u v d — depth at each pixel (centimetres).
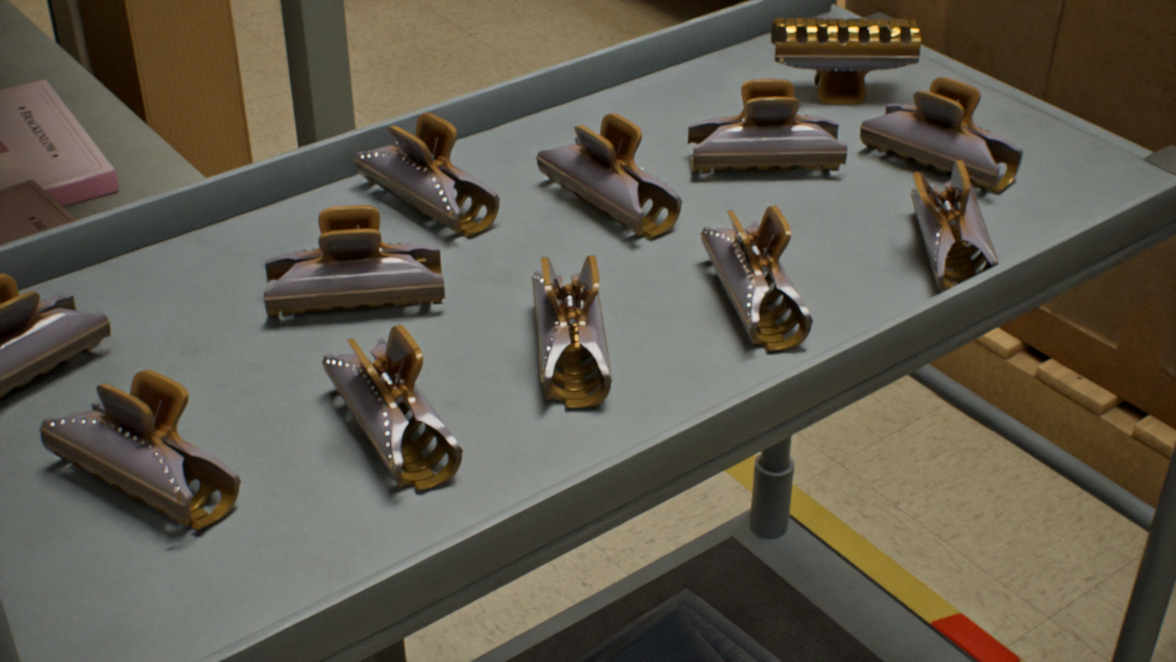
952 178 80.4
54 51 145.5
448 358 74.2
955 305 74.7
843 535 167.5
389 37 270.1
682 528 168.3
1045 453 106.8
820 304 78.1
